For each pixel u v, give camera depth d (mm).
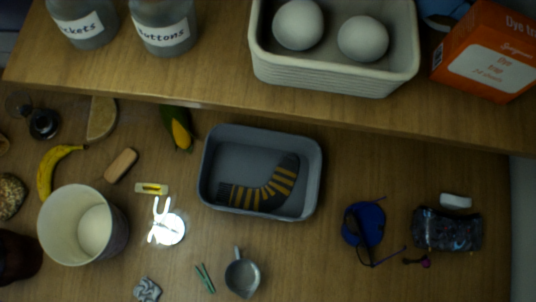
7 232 697
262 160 908
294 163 903
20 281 779
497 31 376
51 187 848
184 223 856
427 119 492
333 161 927
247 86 482
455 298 858
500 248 902
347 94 488
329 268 856
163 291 810
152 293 790
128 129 905
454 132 491
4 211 794
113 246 728
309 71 429
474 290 867
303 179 903
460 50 429
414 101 498
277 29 449
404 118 489
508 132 500
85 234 823
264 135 850
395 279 860
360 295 844
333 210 894
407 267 871
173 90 472
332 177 916
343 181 916
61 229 749
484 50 413
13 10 665
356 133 953
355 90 472
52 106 904
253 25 419
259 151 913
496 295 867
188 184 881
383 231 890
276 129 937
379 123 484
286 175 893
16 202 805
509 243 908
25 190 824
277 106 478
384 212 903
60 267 800
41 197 811
